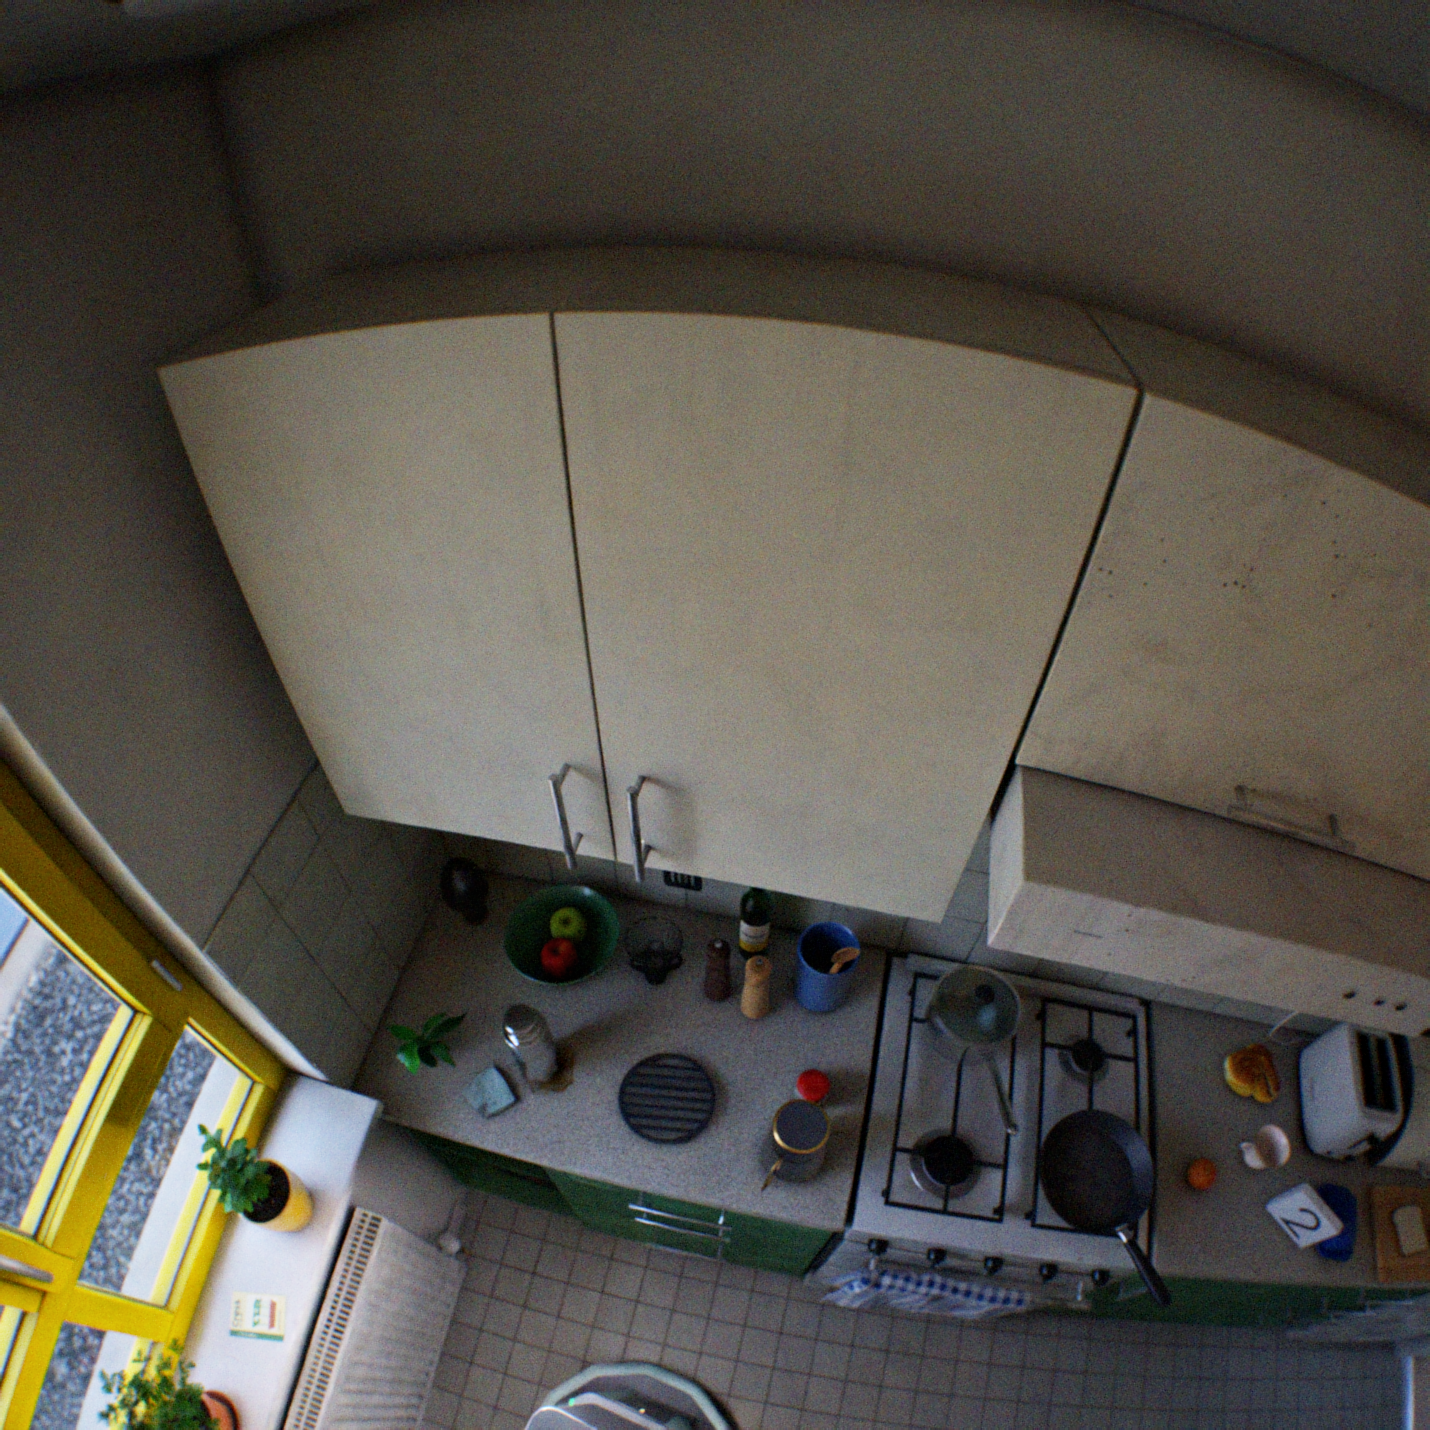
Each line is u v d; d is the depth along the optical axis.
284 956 1.166
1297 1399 1.824
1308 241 0.448
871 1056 1.521
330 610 0.766
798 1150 1.243
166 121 0.427
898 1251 1.418
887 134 0.496
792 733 0.800
